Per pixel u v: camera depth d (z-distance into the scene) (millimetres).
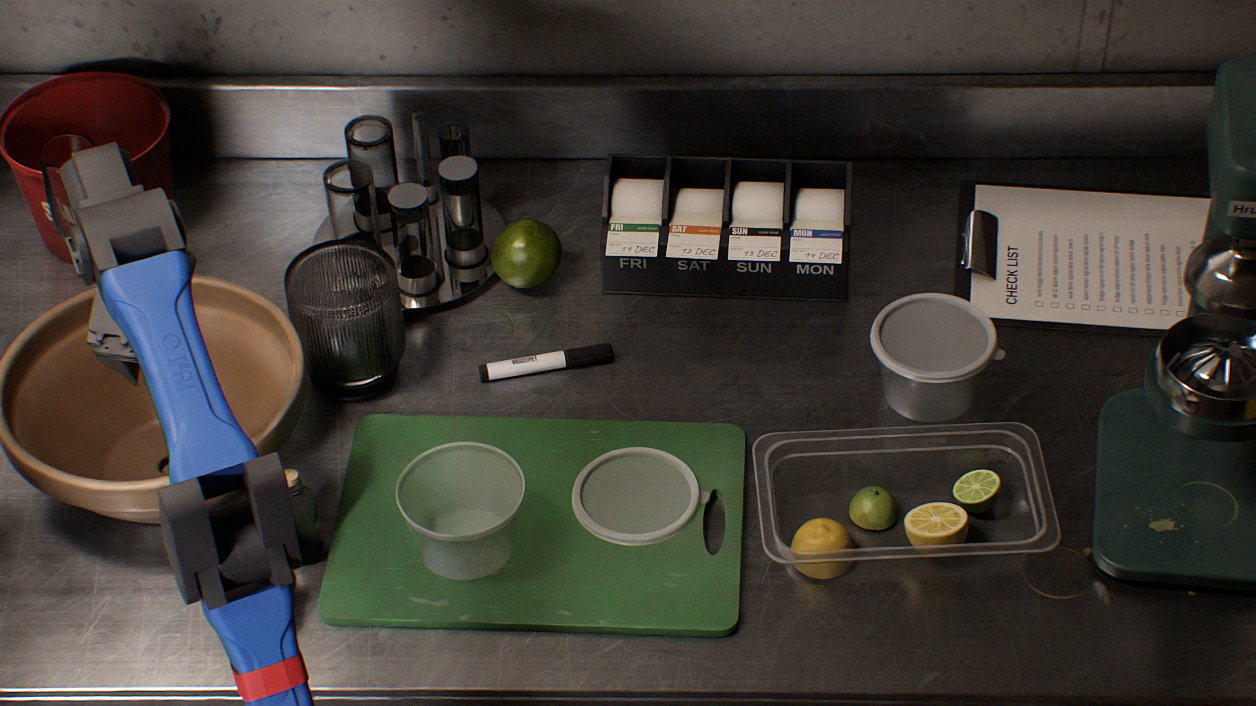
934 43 2491
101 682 2065
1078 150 2553
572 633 2092
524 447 2245
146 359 1743
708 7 2465
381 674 2063
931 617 2098
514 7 2471
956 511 2136
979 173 2547
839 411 2288
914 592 2119
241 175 2570
